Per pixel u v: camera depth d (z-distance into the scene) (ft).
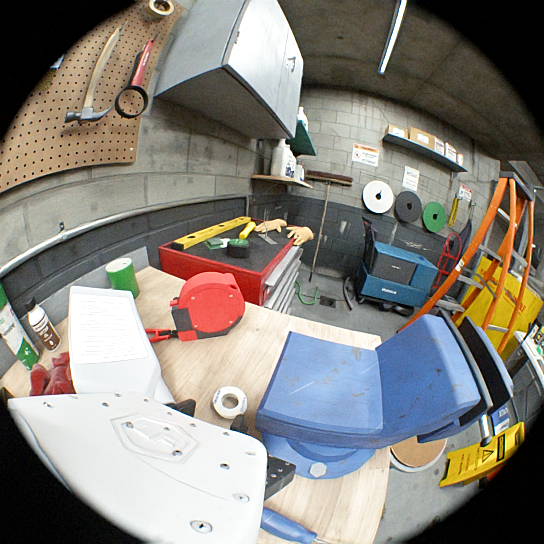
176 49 0.530
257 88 1.126
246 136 2.825
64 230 0.629
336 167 6.311
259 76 1.042
